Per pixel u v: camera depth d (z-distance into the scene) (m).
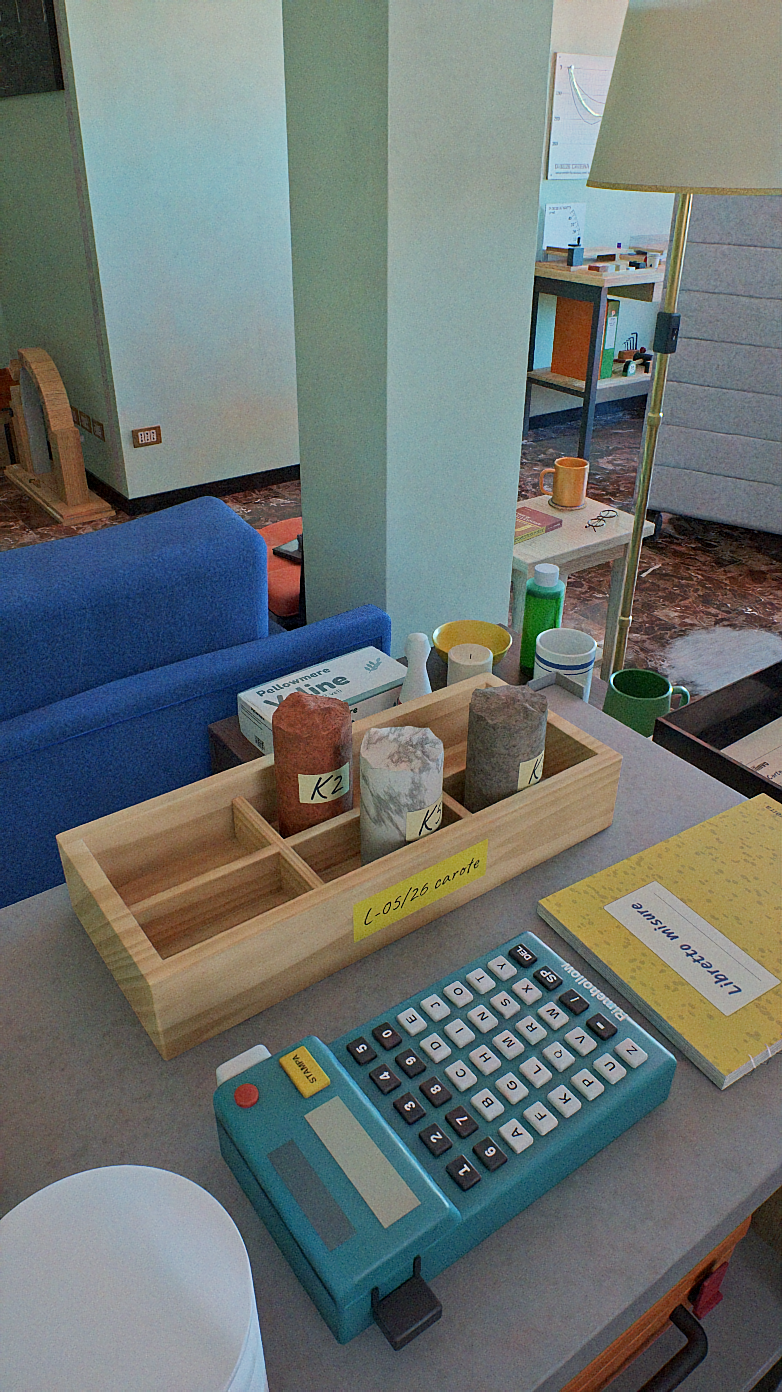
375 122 1.386
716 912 0.571
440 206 1.474
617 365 4.705
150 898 0.533
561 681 0.826
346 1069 0.449
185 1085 0.479
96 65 2.990
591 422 4.349
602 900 0.580
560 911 0.572
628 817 0.669
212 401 3.738
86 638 1.209
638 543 1.852
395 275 1.480
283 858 0.567
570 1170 0.433
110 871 0.578
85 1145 0.449
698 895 0.584
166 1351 0.284
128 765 1.256
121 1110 0.466
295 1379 0.363
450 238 1.510
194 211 3.377
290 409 3.961
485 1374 0.365
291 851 0.568
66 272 3.543
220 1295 0.298
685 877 0.598
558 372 4.518
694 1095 0.475
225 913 0.565
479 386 1.677
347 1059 0.454
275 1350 0.372
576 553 2.034
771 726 0.980
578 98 4.119
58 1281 0.301
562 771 0.615
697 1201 0.427
